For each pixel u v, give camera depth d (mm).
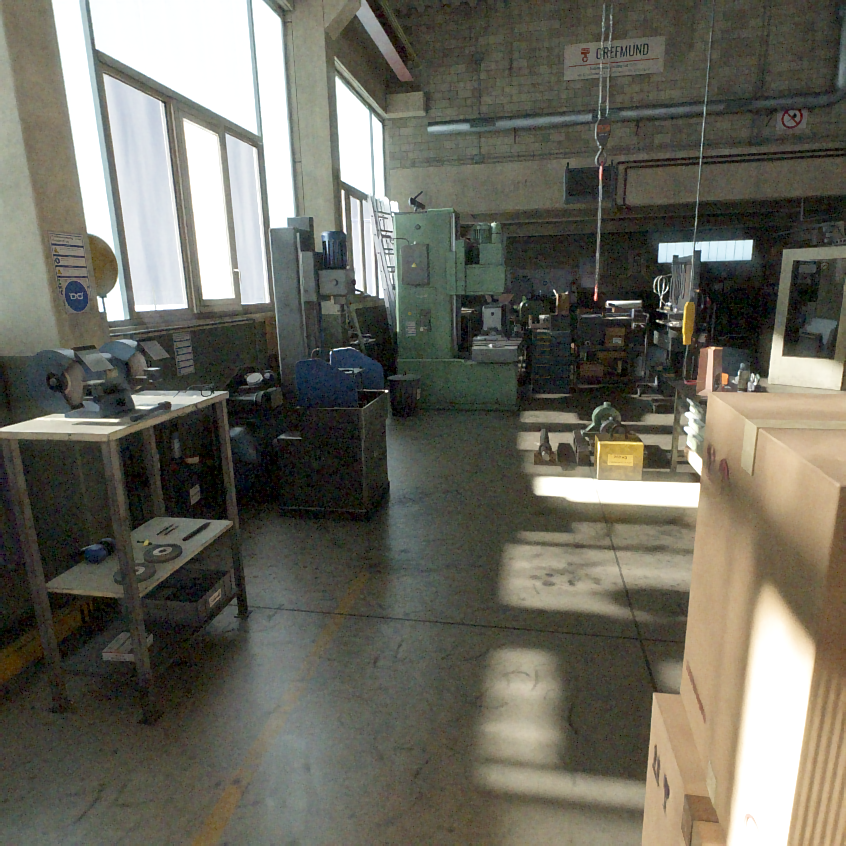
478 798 1856
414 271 7397
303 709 2268
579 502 4346
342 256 3964
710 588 1004
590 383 9483
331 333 6650
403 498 4515
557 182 9546
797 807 657
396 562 3465
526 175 9607
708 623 1010
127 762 2031
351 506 4084
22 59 2475
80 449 2836
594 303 20189
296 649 2648
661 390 7678
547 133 9403
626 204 9374
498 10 9122
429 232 7398
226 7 4906
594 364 8634
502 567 3372
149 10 3943
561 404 7902
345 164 8013
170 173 4225
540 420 7000
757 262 18972
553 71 9181
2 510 2813
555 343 8483
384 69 9541
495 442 6065
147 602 2578
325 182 6265
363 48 8388
